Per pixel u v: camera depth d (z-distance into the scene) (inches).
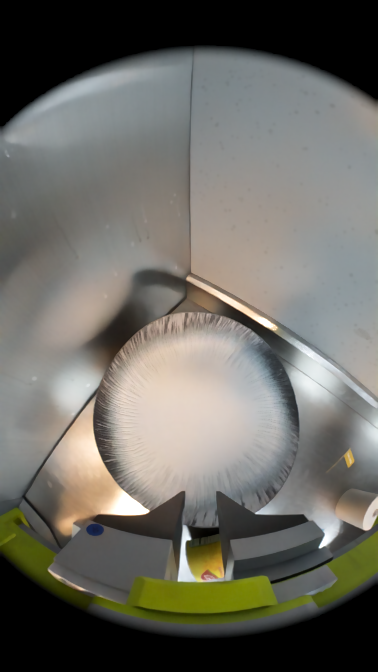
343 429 9.29
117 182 3.89
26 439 5.20
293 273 7.43
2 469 3.23
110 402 7.62
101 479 7.35
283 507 6.94
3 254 2.13
